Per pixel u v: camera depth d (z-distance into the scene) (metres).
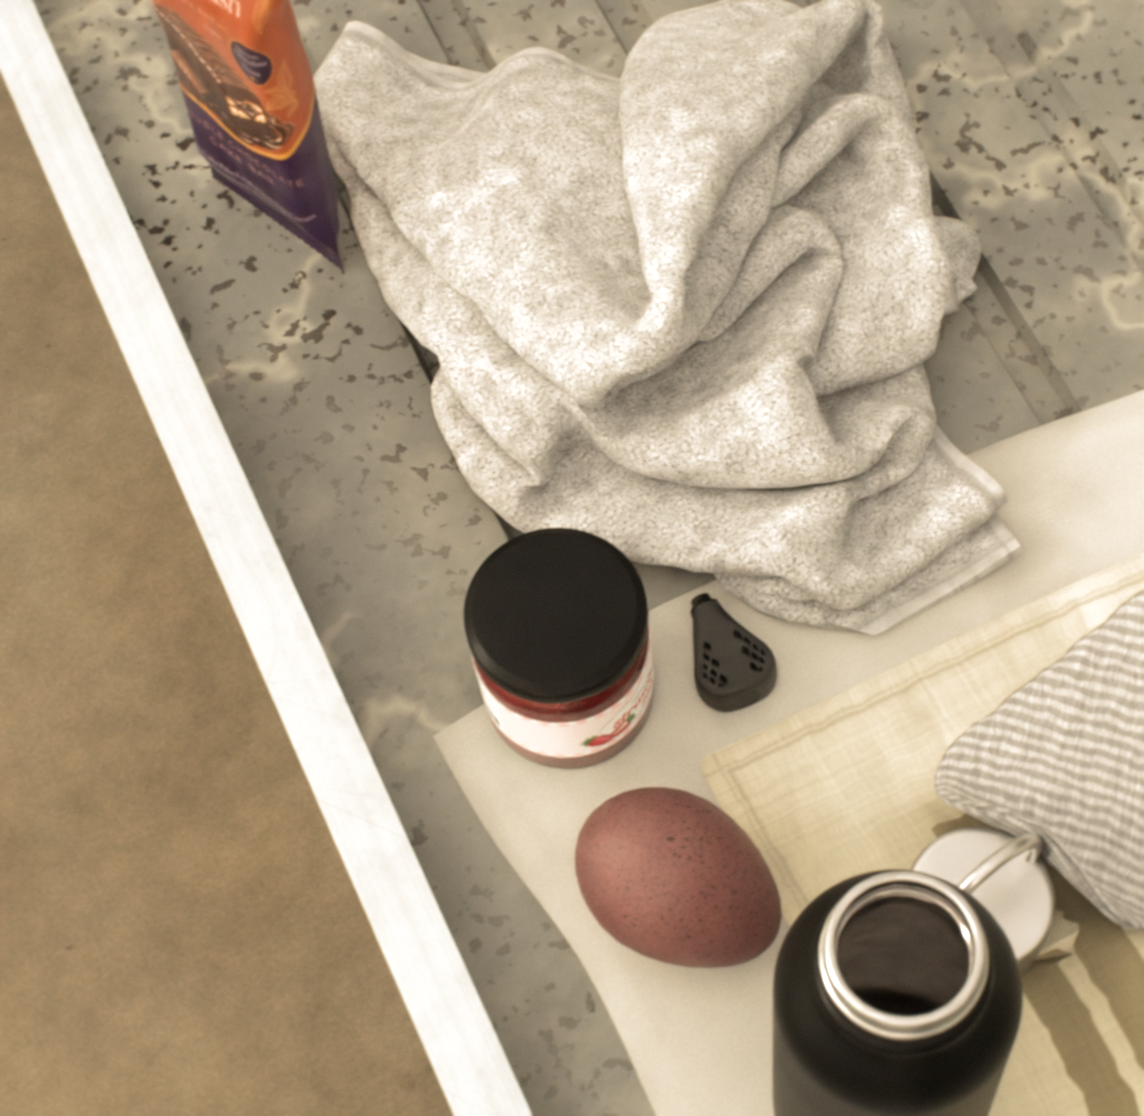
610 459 0.976
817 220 0.985
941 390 0.997
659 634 0.960
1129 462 0.976
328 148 1.063
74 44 1.103
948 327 1.009
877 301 0.973
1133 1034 0.869
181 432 0.985
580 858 0.875
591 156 0.992
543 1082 0.889
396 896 0.897
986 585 0.959
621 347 0.925
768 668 0.933
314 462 1.004
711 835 0.865
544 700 0.873
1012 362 1.008
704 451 0.943
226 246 1.051
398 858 0.903
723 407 0.945
